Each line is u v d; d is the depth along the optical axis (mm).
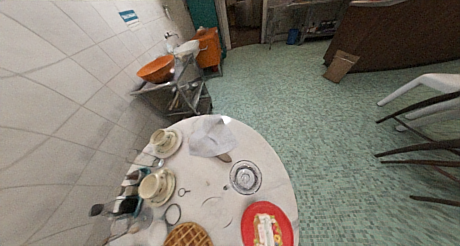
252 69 2082
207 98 1551
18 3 322
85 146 470
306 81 1551
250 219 196
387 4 784
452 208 551
